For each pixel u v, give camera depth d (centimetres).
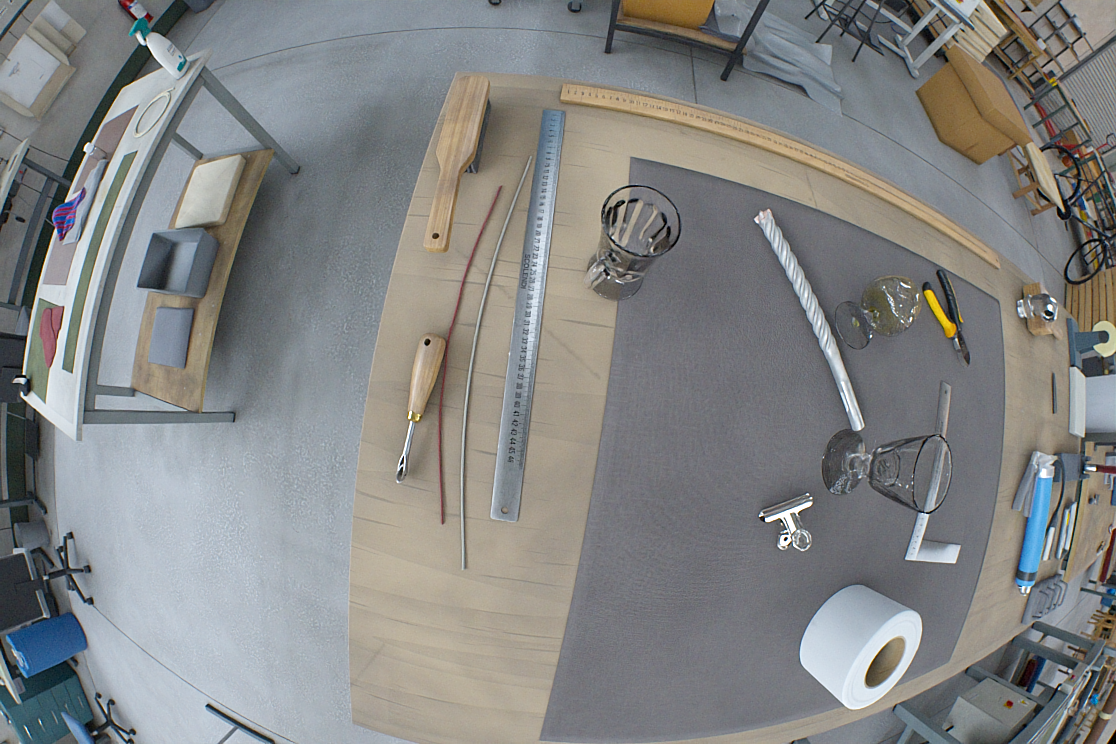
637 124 44.2
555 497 39.0
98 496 123.7
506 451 39.5
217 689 112.2
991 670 99.2
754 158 43.7
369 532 38.6
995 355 40.1
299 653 117.4
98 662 107.0
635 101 43.9
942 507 37.4
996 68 177.3
